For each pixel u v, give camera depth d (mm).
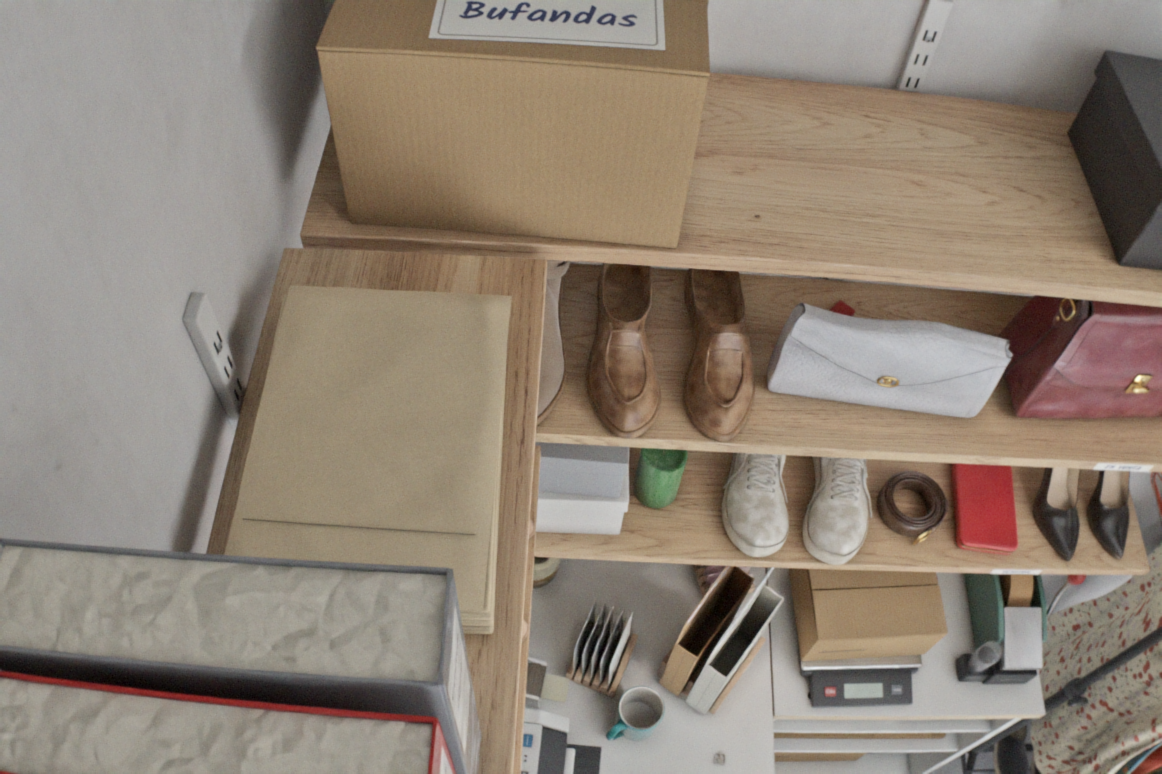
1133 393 1125
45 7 441
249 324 821
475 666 660
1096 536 1463
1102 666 1798
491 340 747
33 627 370
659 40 724
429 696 376
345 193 844
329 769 347
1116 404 1141
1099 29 935
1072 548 1432
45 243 468
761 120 975
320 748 351
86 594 379
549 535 1447
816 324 1068
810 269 878
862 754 2317
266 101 817
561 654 1805
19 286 446
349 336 745
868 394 1156
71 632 370
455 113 758
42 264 467
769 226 893
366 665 369
